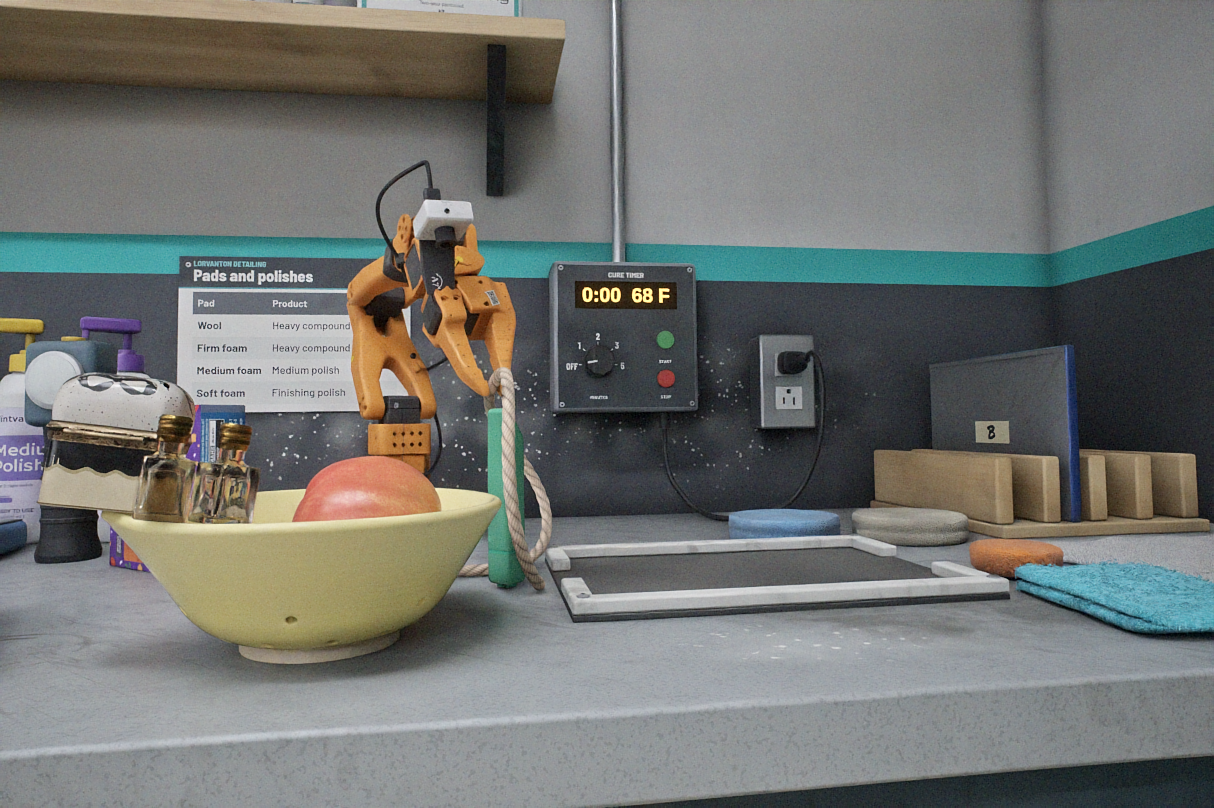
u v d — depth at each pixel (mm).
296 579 340
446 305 607
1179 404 879
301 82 907
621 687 338
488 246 963
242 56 841
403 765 298
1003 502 744
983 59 1078
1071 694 341
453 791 300
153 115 912
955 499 809
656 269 931
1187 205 867
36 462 781
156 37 797
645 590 515
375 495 397
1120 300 959
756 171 1020
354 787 295
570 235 979
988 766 333
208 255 913
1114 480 794
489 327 638
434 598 397
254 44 815
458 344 609
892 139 1051
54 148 894
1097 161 993
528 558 512
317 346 924
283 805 291
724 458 994
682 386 929
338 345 927
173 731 294
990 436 879
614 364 901
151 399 358
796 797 358
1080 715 341
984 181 1069
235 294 912
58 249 889
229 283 912
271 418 914
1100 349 991
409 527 351
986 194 1068
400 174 613
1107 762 342
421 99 959
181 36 795
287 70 876
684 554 653
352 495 394
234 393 907
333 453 923
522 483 552
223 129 923
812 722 323
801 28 1039
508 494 501
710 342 998
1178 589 440
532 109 979
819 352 1020
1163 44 897
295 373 918
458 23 800
